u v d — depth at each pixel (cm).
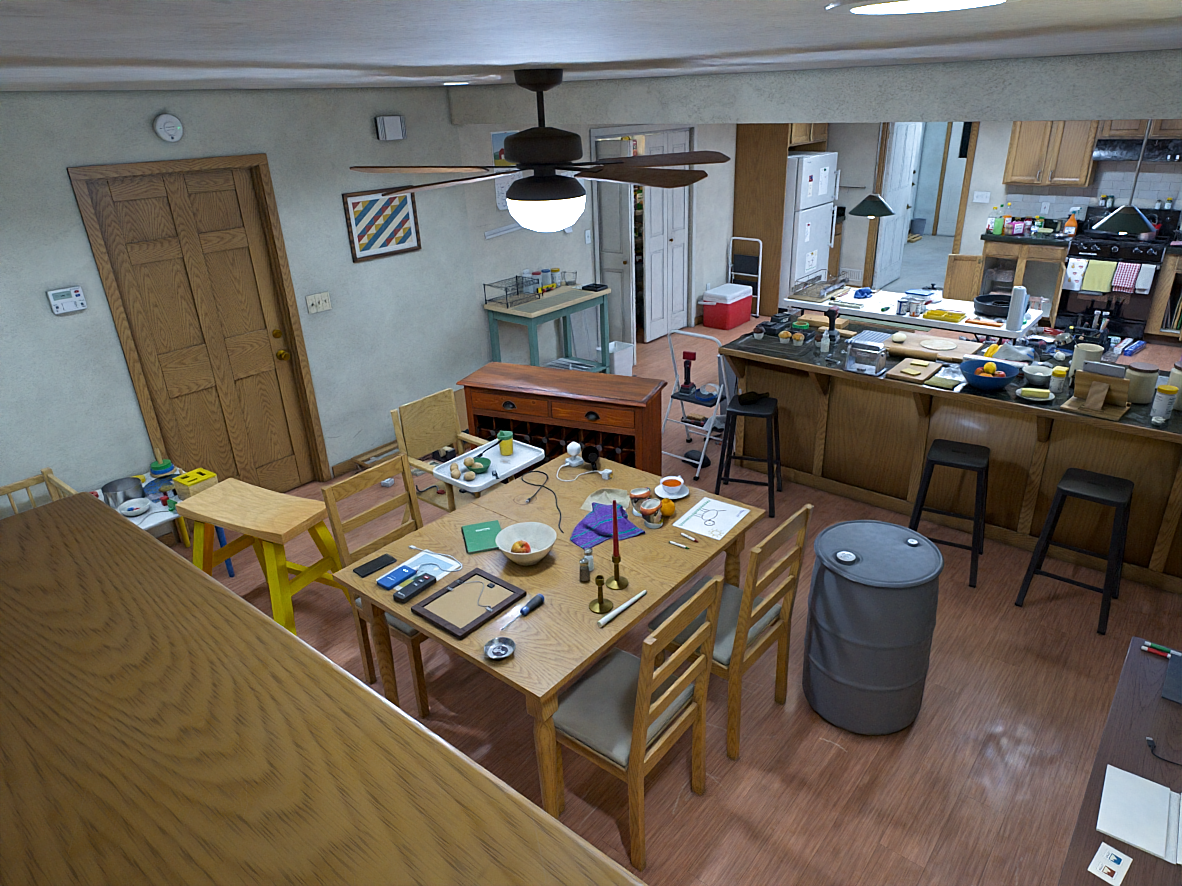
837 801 281.8
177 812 45.2
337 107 475.9
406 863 41.6
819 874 256.3
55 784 47.4
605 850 266.4
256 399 486.9
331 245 493.9
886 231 946.9
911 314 589.8
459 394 594.9
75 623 62.0
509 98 502.2
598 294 627.8
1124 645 354.6
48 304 384.7
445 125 539.7
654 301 791.1
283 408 502.5
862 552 297.8
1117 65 304.3
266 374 488.1
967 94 339.1
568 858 41.6
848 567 288.9
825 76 373.8
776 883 253.8
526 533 302.3
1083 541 408.6
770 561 424.6
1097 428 386.4
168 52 111.8
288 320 483.9
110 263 403.9
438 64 175.9
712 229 837.2
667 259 791.4
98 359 407.1
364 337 528.6
